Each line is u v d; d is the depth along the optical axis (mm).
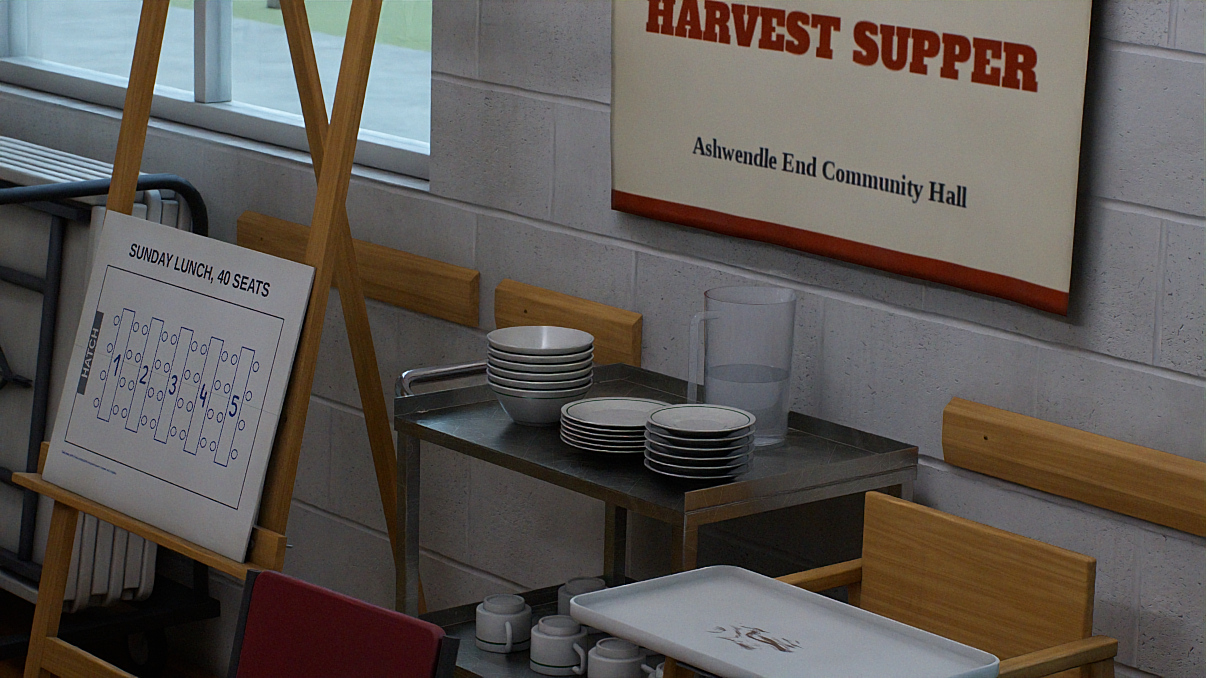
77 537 5356
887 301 4193
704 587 3779
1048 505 4007
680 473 3980
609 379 4556
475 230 4891
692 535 3867
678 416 4036
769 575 4445
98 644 5817
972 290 4020
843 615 3666
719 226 4389
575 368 4231
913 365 4168
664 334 4563
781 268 4349
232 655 3508
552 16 4679
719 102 4359
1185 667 3858
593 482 3982
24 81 6072
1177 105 3764
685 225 4445
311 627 3422
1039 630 3682
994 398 4059
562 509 4801
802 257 4313
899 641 3585
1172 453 3834
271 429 4306
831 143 4194
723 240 4437
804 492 3980
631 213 4541
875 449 4168
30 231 5510
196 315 4489
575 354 4222
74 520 4739
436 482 5052
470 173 4884
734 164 4348
